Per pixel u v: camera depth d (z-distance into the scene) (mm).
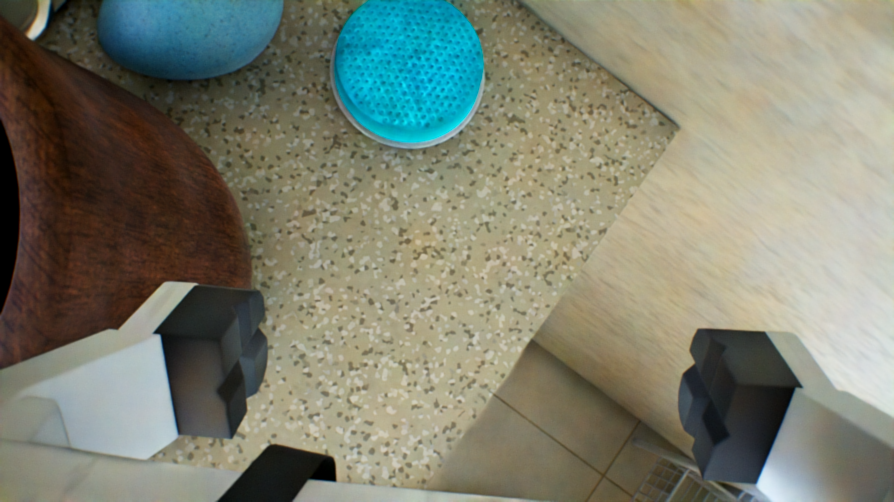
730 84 266
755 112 271
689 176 352
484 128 302
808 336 426
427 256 292
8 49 106
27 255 106
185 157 187
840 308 365
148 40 239
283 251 283
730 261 409
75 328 116
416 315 288
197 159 197
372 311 286
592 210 305
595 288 656
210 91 286
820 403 78
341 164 291
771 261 374
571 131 308
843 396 80
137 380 83
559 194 303
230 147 285
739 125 286
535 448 1201
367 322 285
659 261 485
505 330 293
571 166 306
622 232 483
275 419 275
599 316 745
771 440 86
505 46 308
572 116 309
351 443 278
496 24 308
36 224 106
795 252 347
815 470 80
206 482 51
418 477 281
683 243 431
